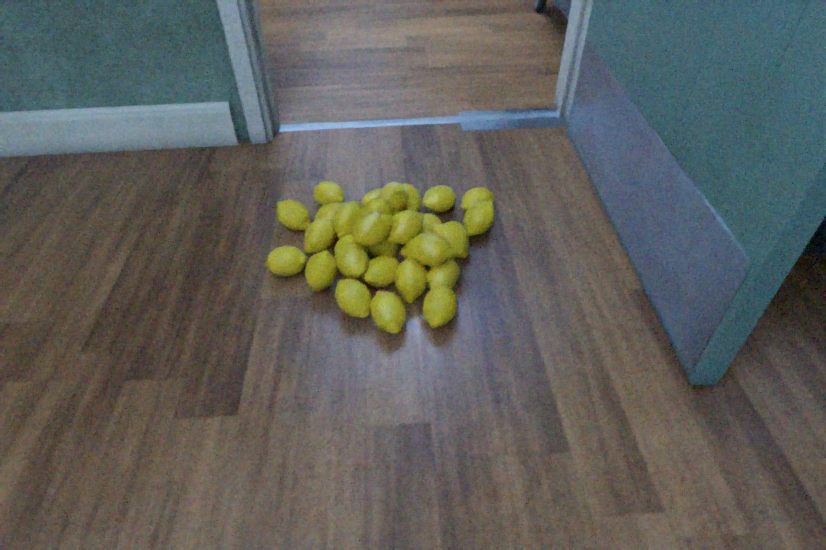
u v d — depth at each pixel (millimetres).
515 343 927
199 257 1119
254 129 1431
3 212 1260
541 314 974
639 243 1013
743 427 798
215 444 803
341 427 817
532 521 707
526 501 726
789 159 617
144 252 1137
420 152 1403
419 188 1282
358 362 907
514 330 948
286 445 798
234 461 782
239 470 771
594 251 1097
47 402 867
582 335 936
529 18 2134
